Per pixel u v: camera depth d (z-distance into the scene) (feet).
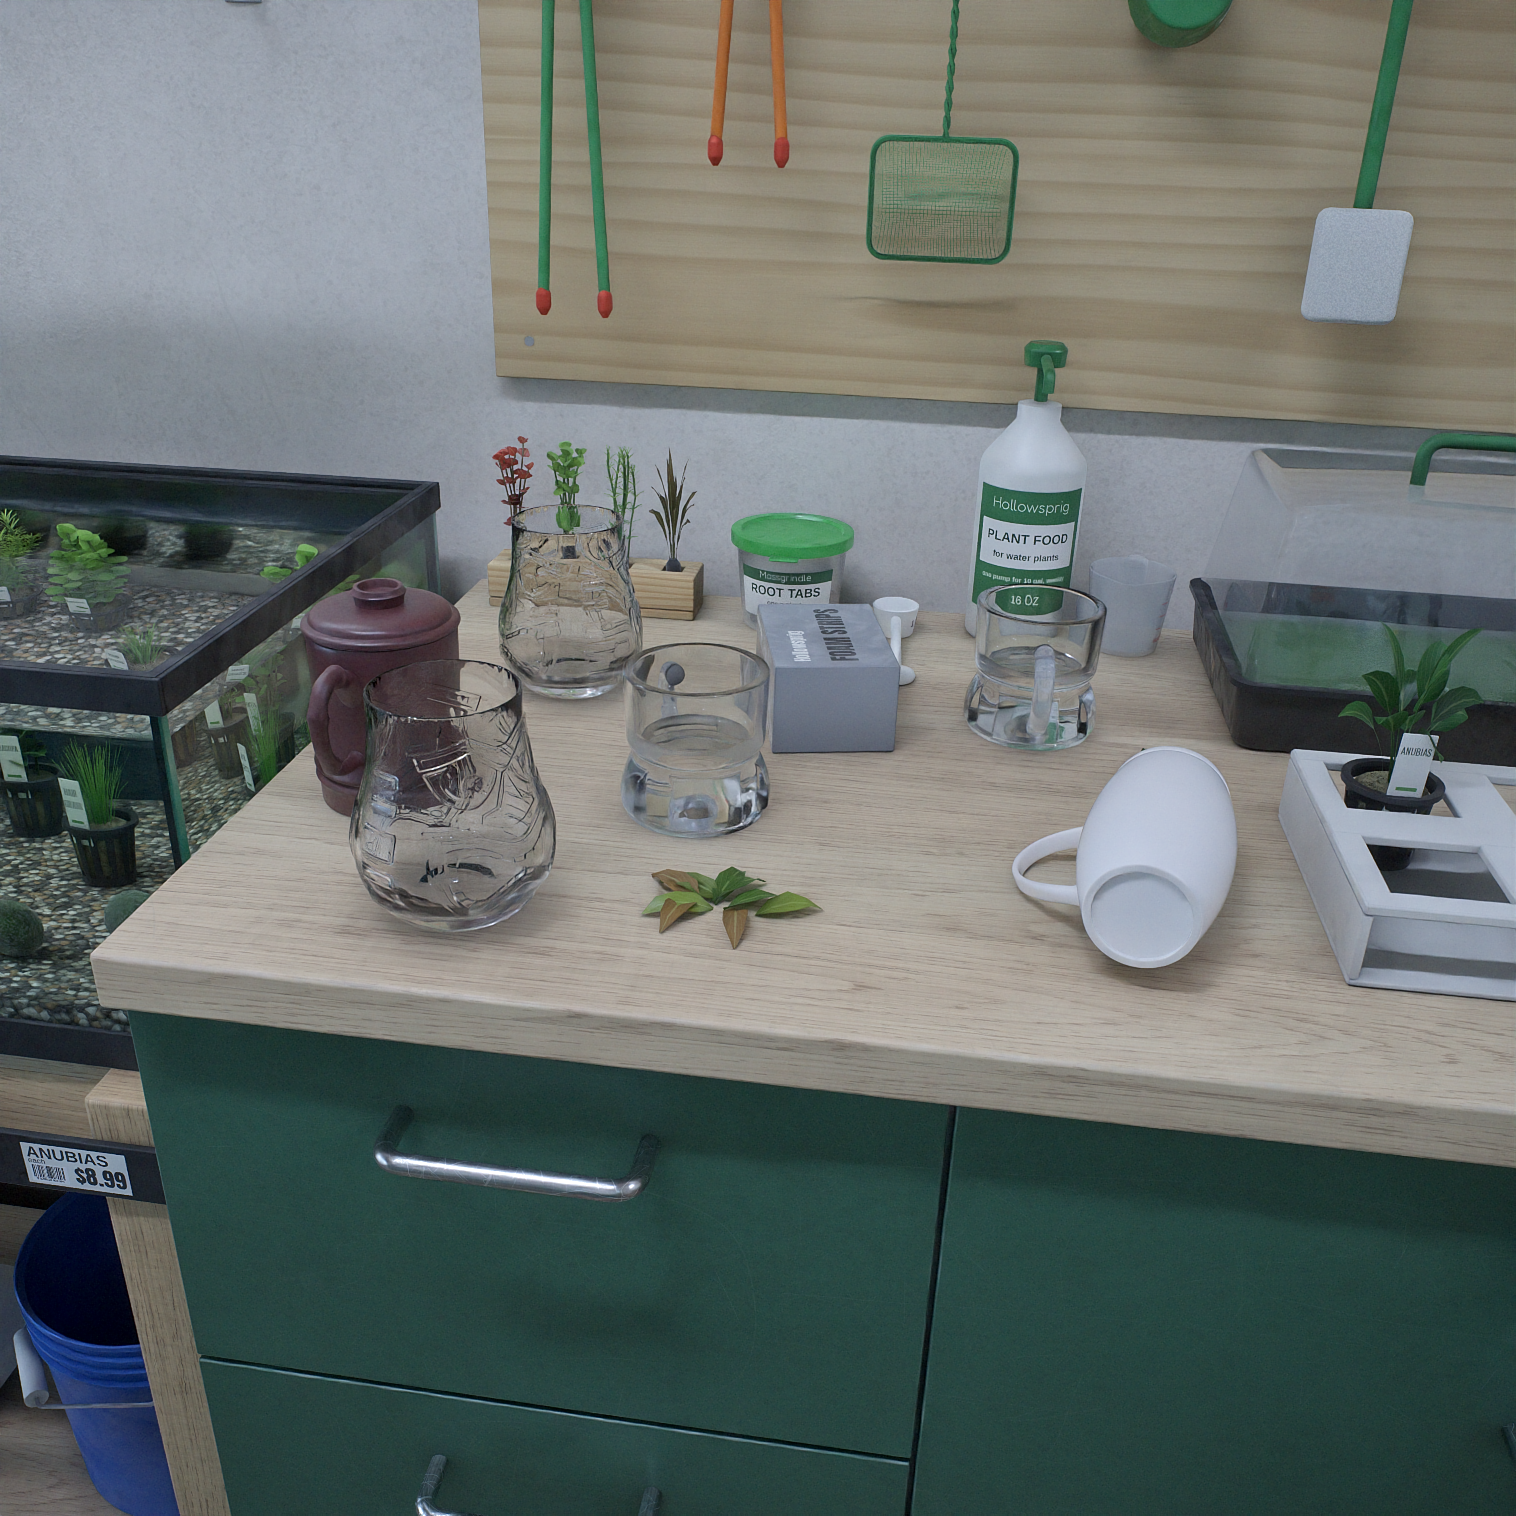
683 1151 2.284
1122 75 3.230
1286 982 2.235
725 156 3.429
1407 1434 2.318
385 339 3.797
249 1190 2.467
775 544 3.472
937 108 3.316
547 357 3.701
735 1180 2.294
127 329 3.890
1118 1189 2.190
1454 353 3.376
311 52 3.514
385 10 3.447
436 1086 2.303
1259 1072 2.024
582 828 2.640
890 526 3.813
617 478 3.606
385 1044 2.281
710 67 3.349
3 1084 2.987
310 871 2.469
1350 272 3.153
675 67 3.360
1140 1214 2.204
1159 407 3.530
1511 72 3.114
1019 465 3.368
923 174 3.381
